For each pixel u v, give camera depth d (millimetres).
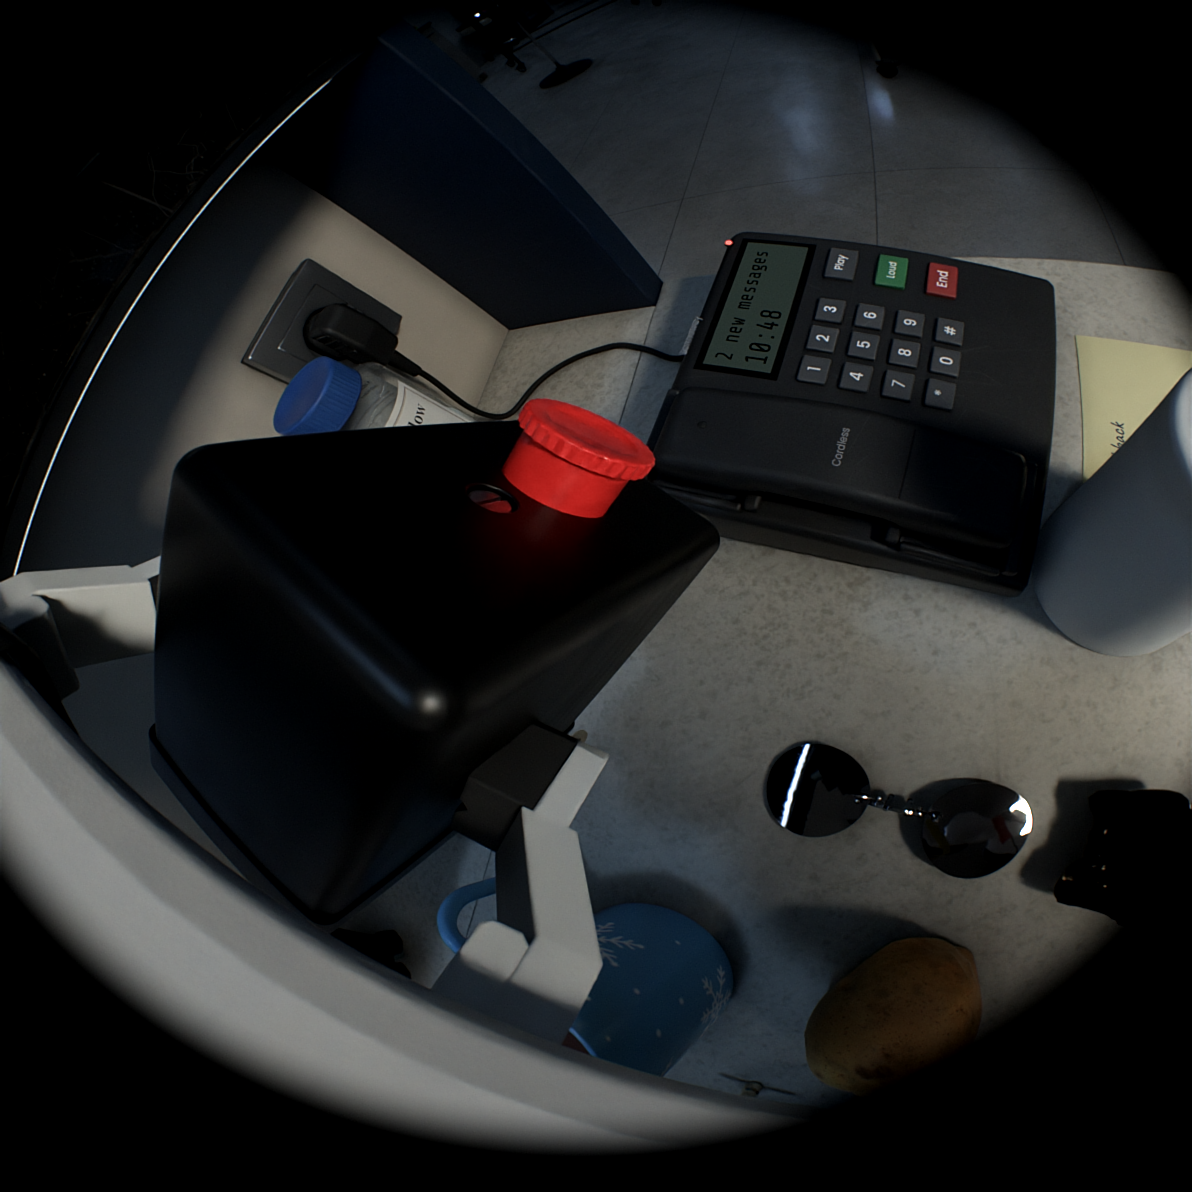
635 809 283
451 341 415
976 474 184
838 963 202
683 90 1735
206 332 266
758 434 215
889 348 235
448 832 103
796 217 1247
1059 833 173
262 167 256
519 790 68
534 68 2772
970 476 185
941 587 235
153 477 261
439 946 318
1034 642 205
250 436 305
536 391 417
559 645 58
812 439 205
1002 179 940
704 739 275
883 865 210
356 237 327
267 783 63
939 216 1024
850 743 237
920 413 225
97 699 245
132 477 251
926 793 212
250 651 54
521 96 2597
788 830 239
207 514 51
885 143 1152
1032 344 210
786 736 254
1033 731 195
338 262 322
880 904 204
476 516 68
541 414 77
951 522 185
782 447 209
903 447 193
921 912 193
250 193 257
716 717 276
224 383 284
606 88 2077
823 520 231
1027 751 193
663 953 207
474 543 63
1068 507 172
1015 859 180
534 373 425
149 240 124
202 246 247
